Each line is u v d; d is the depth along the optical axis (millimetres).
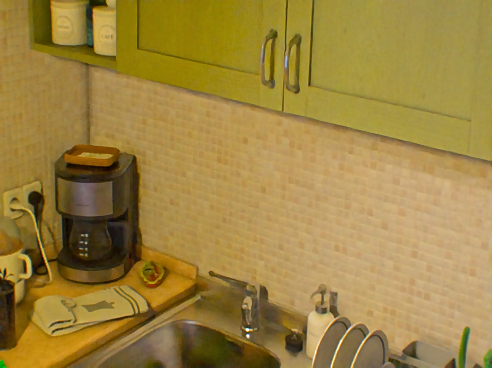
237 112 2504
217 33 2059
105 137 2838
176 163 2681
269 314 2572
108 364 2390
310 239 2447
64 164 2633
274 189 2485
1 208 2637
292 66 1947
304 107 1951
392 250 2301
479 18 1686
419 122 1796
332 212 2386
